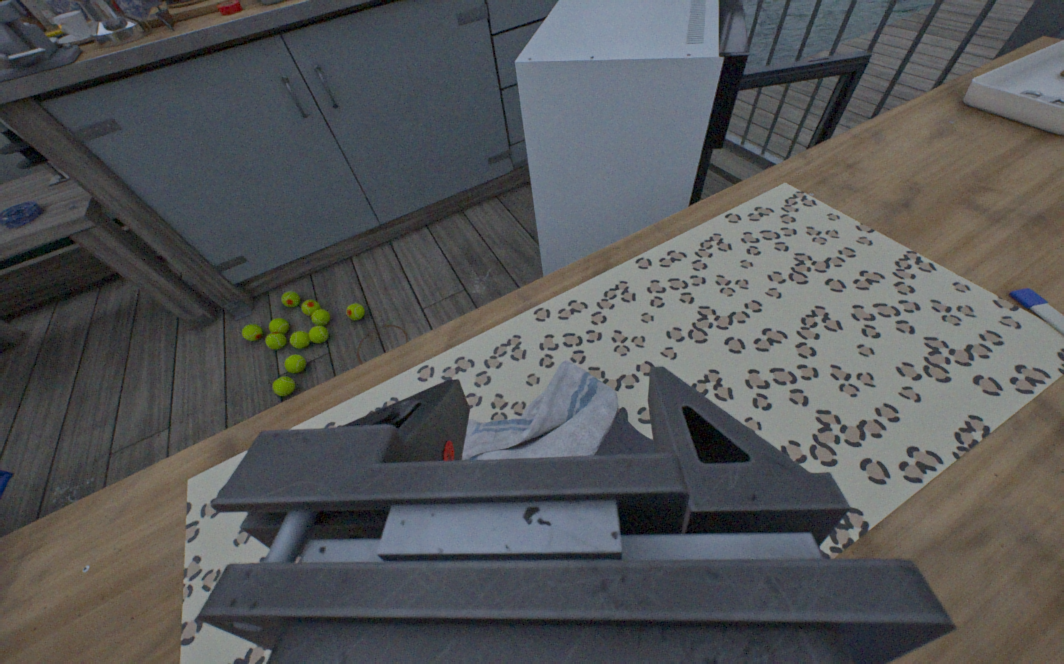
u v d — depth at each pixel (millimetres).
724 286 455
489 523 65
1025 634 254
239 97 1204
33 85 968
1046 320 381
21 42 897
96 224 1249
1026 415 334
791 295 436
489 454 321
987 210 481
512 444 323
